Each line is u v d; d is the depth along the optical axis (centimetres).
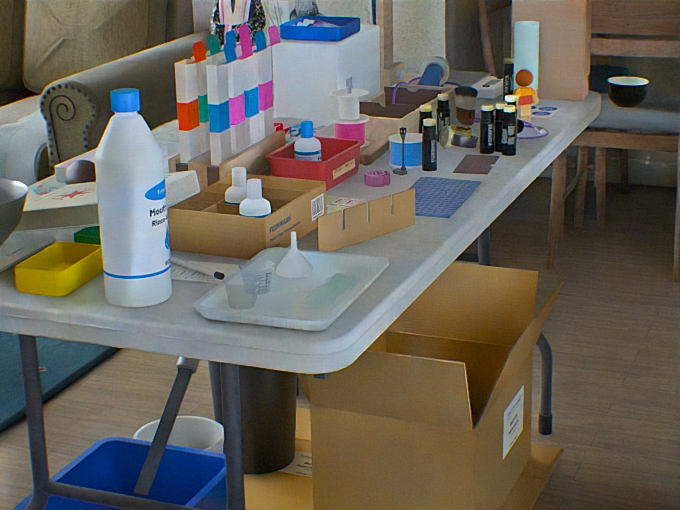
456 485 253.1
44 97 381.3
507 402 268.1
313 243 197.6
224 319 168.4
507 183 226.0
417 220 207.1
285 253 189.3
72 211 192.9
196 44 216.2
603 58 477.8
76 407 324.4
